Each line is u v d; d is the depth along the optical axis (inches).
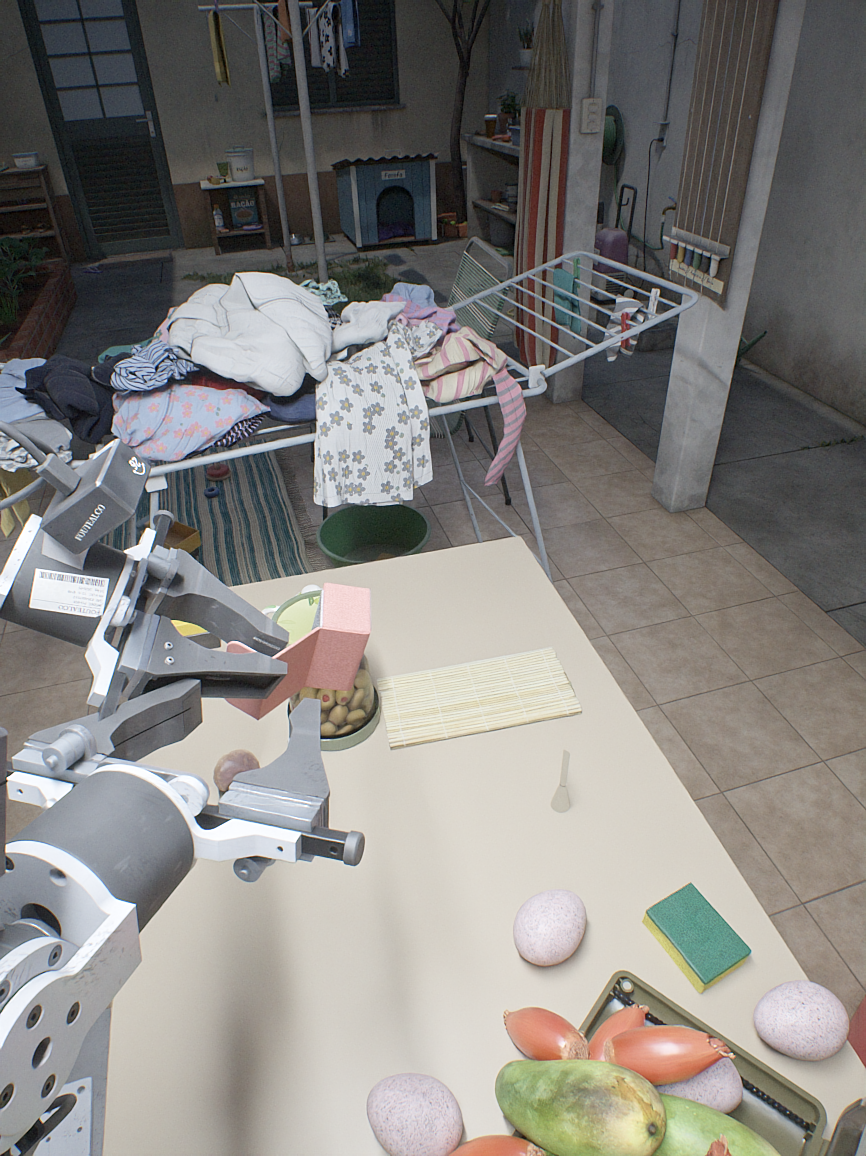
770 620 86.79
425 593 43.71
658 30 160.92
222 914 27.81
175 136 240.11
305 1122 22.16
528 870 28.98
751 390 142.49
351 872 29.14
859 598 89.60
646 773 32.62
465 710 35.57
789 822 64.48
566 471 117.78
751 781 68.23
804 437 125.50
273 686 16.86
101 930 8.70
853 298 125.53
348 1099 22.65
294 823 11.21
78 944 9.28
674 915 26.30
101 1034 34.93
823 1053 21.92
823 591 90.95
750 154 75.72
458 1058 23.54
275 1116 22.30
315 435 51.70
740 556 97.53
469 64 233.34
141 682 14.52
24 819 67.02
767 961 25.69
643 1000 24.38
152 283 223.20
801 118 127.86
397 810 31.46
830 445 122.85
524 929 25.04
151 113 235.95
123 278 229.97
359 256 236.57
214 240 247.78
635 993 24.55
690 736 72.91
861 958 54.49
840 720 73.84
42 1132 9.23
